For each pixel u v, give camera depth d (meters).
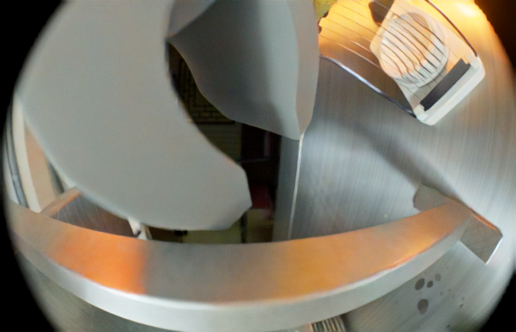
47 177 0.230
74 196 0.098
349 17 0.189
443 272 0.079
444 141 0.095
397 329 0.101
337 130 0.279
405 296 0.113
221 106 0.101
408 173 0.140
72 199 0.094
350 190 0.245
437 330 0.052
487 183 0.052
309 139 0.398
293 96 0.056
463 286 0.051
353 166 0.239
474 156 0.065
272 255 0.051
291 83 0.053
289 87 0.055
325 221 0.319
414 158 0.132
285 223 0.577
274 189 4.290
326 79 0.300
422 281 0.099
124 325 0.111
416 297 0.098
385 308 0.134
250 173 4.276
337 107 0.273
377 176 0.189
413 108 0.116
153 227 3.039
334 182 0.292
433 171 0.109
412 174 0.135
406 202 0.141
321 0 0.055
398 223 0.065
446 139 0.093
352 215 0.237
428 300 0.082
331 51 0.266
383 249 0.051
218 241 4.855
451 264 0.073
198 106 3.523
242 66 0.062
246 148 4.040
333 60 0.112
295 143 0.483
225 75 0.072
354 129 0.233
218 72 0.074
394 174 0.161
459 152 0.080
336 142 0.284
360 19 0.167
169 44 2.856
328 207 0.310
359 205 0.222
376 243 0.054
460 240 0.068
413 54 0.094
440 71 0.075
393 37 0.104
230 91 0.078
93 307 0.076
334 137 0.290
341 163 0.271
